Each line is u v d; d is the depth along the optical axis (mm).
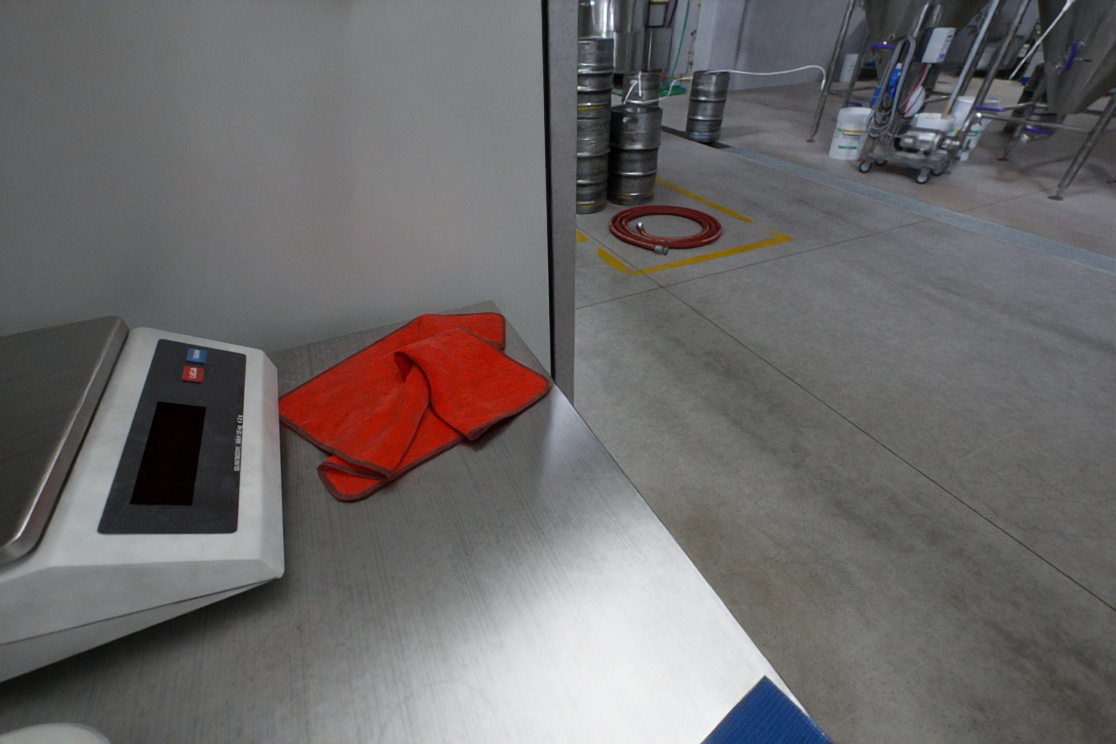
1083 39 3167
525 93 545
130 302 497
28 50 375
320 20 437
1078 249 2802
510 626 303
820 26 7785
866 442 1633
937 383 1871
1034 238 2940
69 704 273
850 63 8059
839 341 2108
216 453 346
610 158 3415
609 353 2066
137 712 269
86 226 449
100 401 342
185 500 304
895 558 1296
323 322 595
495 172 581
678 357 2035
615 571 331
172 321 523
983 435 1649
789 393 1840
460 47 493
